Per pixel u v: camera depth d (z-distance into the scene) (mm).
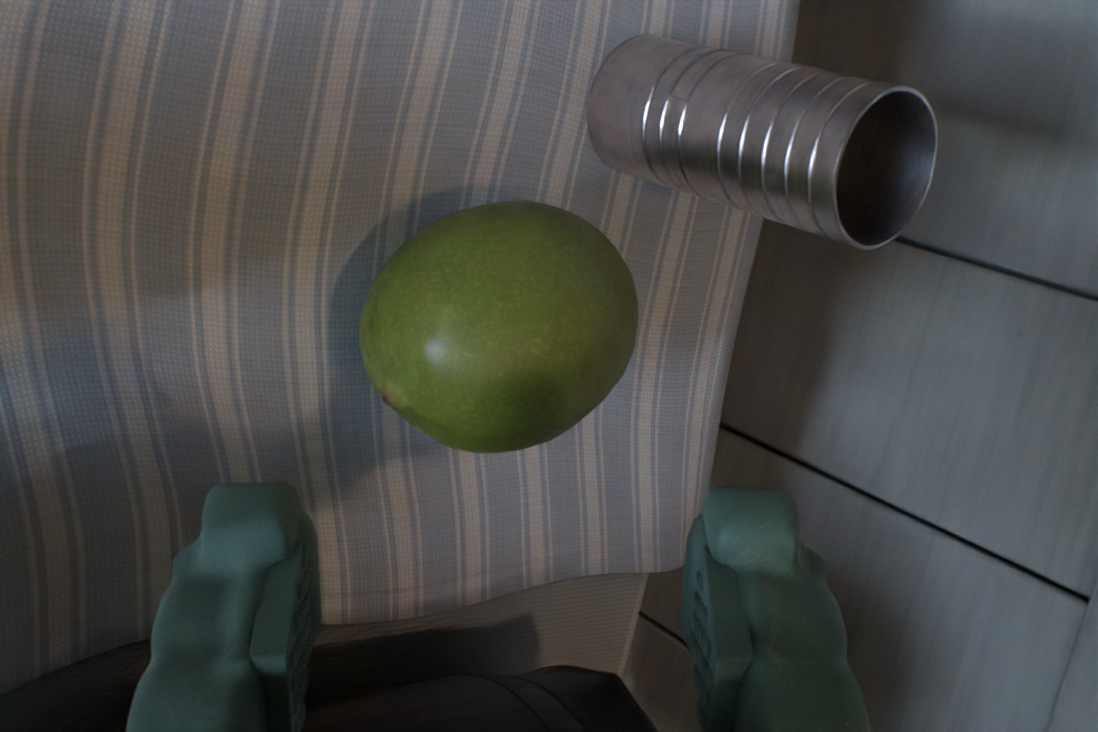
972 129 472
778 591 209
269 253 307
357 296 327
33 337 278
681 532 438
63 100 266
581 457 396
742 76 321
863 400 504
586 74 352
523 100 341
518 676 362
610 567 419
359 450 342
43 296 276
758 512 214
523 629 405
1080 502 439
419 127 323
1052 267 448
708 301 411
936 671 477
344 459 339
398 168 323
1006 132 462
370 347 300
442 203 335
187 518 314
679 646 571
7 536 287
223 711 180
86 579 302
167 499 310
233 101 290
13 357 276
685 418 420
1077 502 439
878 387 499
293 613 199
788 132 304
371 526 352
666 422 414
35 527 290
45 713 308
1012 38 461
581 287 295
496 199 345
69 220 275
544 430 302
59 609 300
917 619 484
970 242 471
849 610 506
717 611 202
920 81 488
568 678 360
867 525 501
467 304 286
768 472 537
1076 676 432
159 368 298
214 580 207
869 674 499
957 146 476
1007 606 457
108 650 313
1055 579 445
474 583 383
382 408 342
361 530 350
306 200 309
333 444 336
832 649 198
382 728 310
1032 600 451
